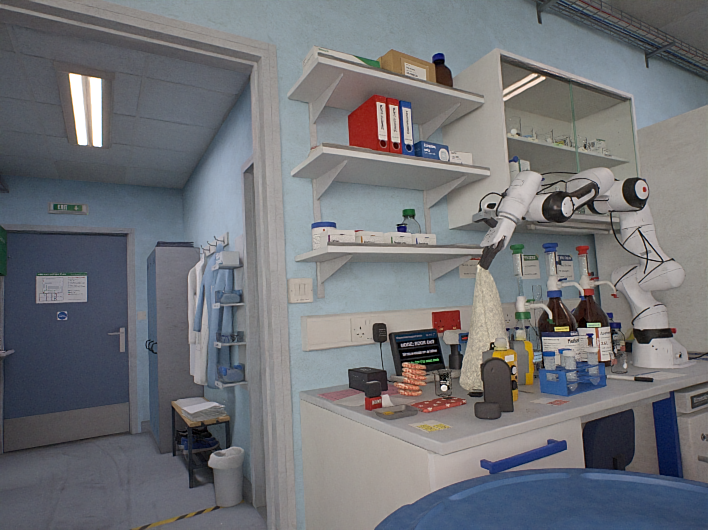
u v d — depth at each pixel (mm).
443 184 1799
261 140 1585
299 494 1507
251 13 1584
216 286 3071
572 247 2385
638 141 2200
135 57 2419
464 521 664
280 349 1511
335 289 1648
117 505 2814
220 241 3242
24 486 3229
